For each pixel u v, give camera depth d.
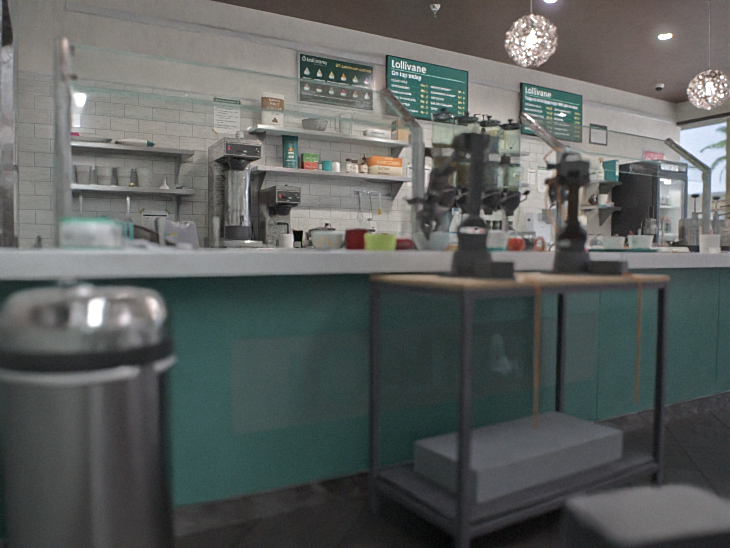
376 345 1.872
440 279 1.648
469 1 4.579
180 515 1.749
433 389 2.176
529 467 1.757
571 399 2.554
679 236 3.695
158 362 1.317
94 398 1.207
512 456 1.759
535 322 2.424
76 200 4.158
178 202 4.440
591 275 1.951
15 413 1.200
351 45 5.206
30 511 1.199
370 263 1.893
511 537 1.751
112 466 1.231
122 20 4.257
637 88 6.946
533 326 2.419
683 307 2.946
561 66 6.172
